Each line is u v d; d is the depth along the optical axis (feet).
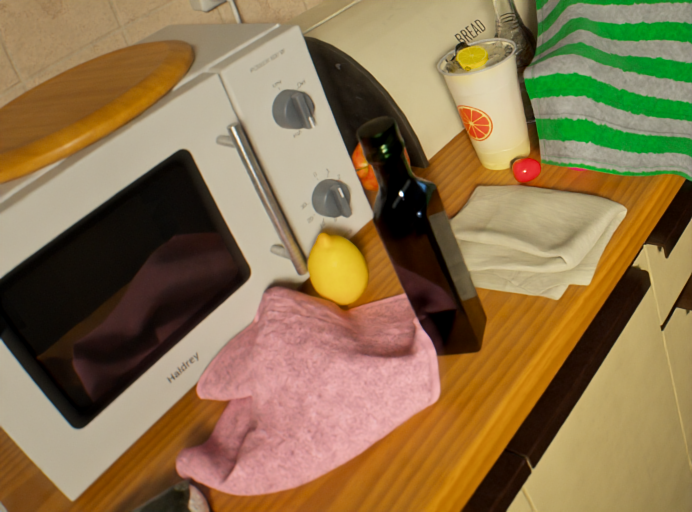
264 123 2.152
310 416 1.668
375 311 2.168
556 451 2.189
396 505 1.547
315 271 2.137
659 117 2.777
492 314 2.119
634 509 2.786
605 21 2.820
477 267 2.272
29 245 1.477
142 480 1.658
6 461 1.731
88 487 1.638
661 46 2.831
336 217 2.363
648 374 2.795
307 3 3.542
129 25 2.668
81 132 1.642
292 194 2.267
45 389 1.500
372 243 2.552
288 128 2.196
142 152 1.771
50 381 1.515
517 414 1.837
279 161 2.213
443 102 3.092
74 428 1.566
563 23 2.794
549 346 1.981
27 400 1.450
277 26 2.286
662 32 2.851
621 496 2.660
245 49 2.129
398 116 2.874
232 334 2.055
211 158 1.979
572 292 2.151
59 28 2.386
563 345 2.032
